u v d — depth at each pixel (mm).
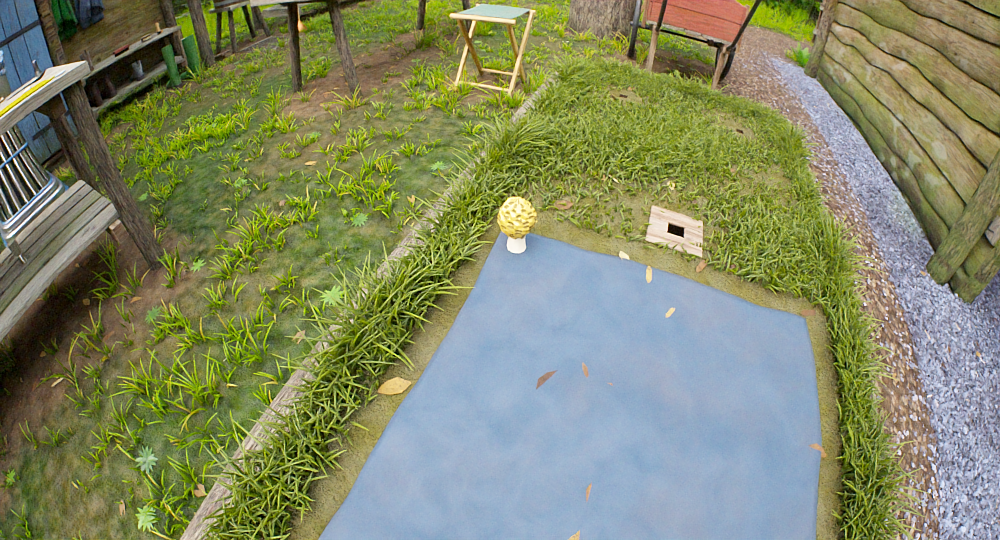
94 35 1943
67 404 703
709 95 1268
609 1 2722
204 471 651
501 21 1696
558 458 448
